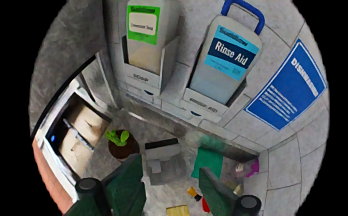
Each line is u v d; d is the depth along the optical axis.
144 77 0.265
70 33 0.131
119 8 0.216
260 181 0.401
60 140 0.542
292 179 0.215
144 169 0.505
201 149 0.626
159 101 0.497
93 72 0.445
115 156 0.403
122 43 0.208
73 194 0.303
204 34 0.223
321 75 0.103
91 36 0.205
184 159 0.571
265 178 0.378
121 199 0.051
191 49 0.272
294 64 0.157
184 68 0.326
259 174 0.436
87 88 0.543
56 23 0.074
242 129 0.428
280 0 0.079
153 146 0.543
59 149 0.466
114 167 0.467
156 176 0.471
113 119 0.607
